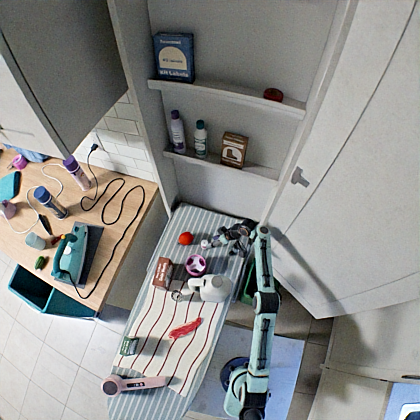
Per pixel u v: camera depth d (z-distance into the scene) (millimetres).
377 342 941
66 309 1197
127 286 1069
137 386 655
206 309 848
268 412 722
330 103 338
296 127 586
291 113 492
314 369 1436
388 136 289
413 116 236
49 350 1462
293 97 512
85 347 1507
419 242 332
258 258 670
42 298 1323
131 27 391
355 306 618
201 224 1020
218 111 632
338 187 441
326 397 1132
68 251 854
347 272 571
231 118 639
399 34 179
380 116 281
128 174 1142
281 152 686
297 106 500
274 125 608
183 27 436
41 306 1061
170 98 641
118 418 628
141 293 874
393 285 439
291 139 628
